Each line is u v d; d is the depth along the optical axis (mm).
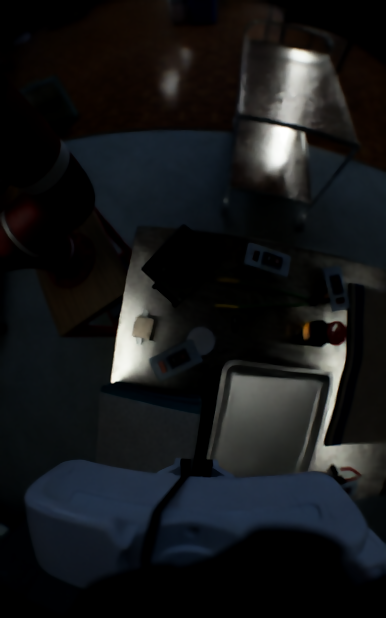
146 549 61
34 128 176
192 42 1644
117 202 1485
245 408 470
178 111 1522
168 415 390
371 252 1268
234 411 472
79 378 1407
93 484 107
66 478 106
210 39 1627
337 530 61
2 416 1458
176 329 503
